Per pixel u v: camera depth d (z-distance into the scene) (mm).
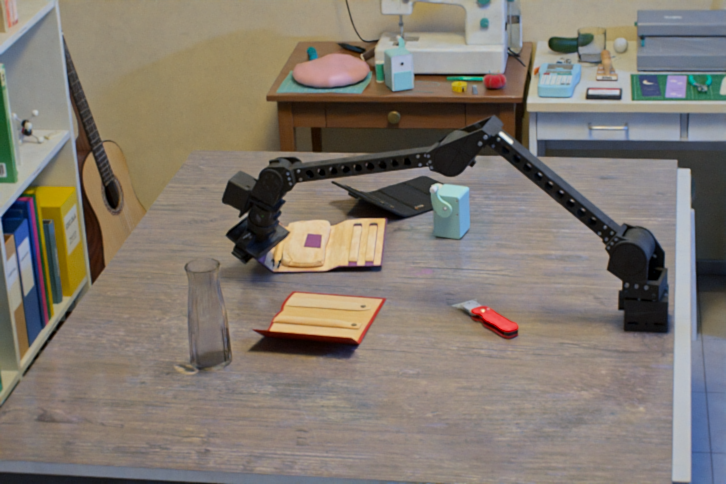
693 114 4487
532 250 3682
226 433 3014
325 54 4972
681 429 2967
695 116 4489
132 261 3718
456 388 3129
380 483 2854
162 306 3503
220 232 3845
